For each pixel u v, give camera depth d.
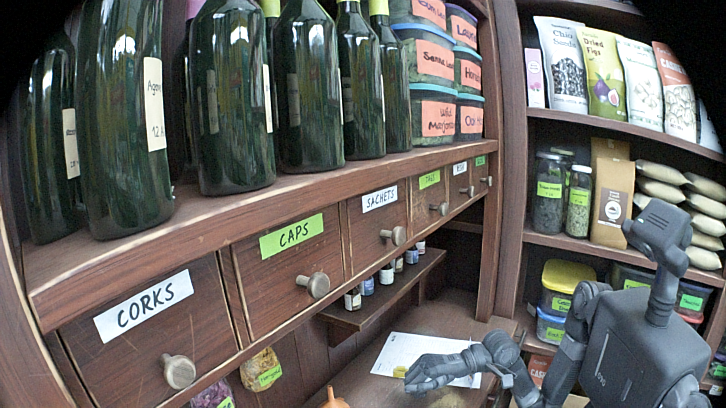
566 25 0.714
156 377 0.249
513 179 0.971
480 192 0.903
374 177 0.408
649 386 0.414
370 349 1.057
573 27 0.706
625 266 0.869
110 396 0.211
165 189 0.225
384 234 0.495
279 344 0.746
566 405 1.129
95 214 0.193
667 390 0.369
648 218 0.426
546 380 0.804
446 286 1.591
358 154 0.434
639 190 0.940
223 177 0.281
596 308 0.631
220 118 0.261
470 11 0.695
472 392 0.847
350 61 0.384
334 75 0.334
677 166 0.793
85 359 0.192
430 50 0.528
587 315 0.666
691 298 0.717
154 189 0.212
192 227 0.230
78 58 0.146
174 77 0.346
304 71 0.316
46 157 0.203
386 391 0.885
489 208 0.985
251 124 0.274
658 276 0.447
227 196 0.291
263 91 0.275
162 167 0.219
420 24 0.488
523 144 0.909
